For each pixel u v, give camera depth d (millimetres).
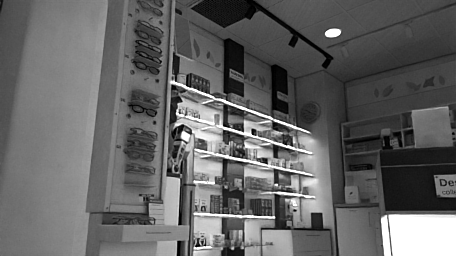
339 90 5790
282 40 4664
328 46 4803
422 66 5184
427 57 5082
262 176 4763
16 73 1525
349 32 4463
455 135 4522
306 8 3987
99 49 1908
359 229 4696
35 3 1700
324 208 5040
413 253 1788
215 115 3995
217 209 3745
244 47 4853
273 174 4951
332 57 5084
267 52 4983
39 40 1684
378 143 5143
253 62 5057
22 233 1498
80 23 1853
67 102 1732
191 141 3023
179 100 2989
